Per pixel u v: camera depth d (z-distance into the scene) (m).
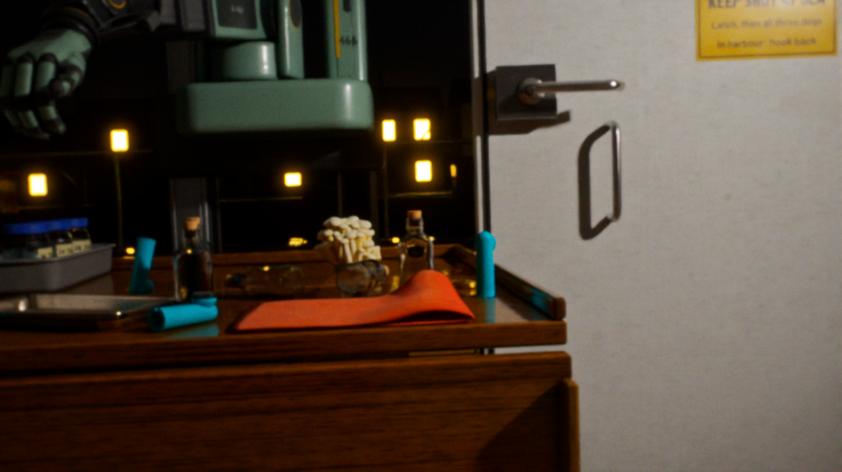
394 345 0.734
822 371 1.406
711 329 1.404
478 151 1.389
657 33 1.368
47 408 0.689
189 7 1.167
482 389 0.714
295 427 0.705
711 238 1.392
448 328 0.737
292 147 1.613
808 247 1.390
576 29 1.370
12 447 0.689
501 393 0.715
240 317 0.806
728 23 1.364
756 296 1.398
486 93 1.375
